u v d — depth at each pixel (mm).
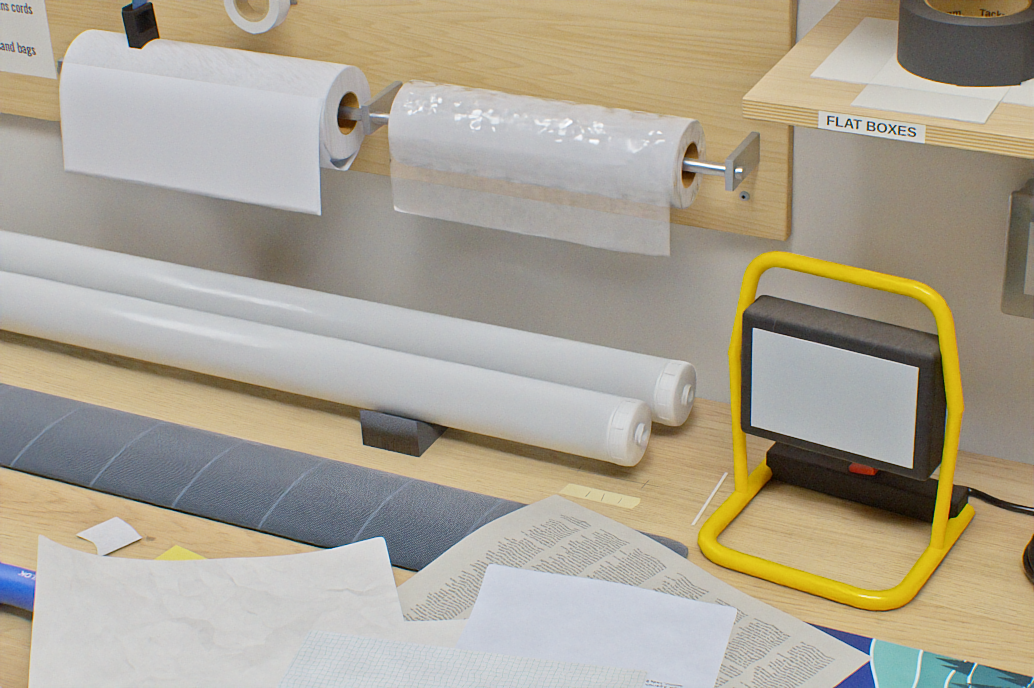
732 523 1729
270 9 1863
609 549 1679
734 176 1722
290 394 1955
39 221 2230
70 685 1545
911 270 1783
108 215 2180
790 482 1774
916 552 1680
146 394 1965
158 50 1928
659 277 1904
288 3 1872
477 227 1970
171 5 1987
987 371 1796
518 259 1966
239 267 2131
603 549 1678
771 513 1740
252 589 1660
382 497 1760
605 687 1527
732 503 1729
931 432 1597
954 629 1585
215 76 1889
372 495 1764
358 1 1887
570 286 1954
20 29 2087
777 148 1765
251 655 1586
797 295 1846
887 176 1751
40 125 2163
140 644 1592
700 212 1829
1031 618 1594
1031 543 1649
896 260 1785
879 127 1444
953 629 1585
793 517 1733
